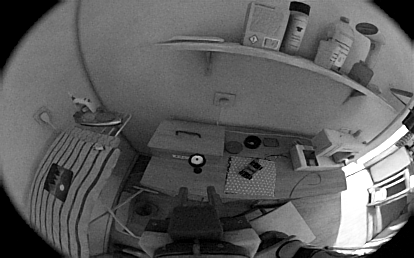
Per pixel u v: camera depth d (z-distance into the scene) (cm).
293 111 57.3
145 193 96.2
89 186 23.9
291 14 17.1
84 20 17.1
